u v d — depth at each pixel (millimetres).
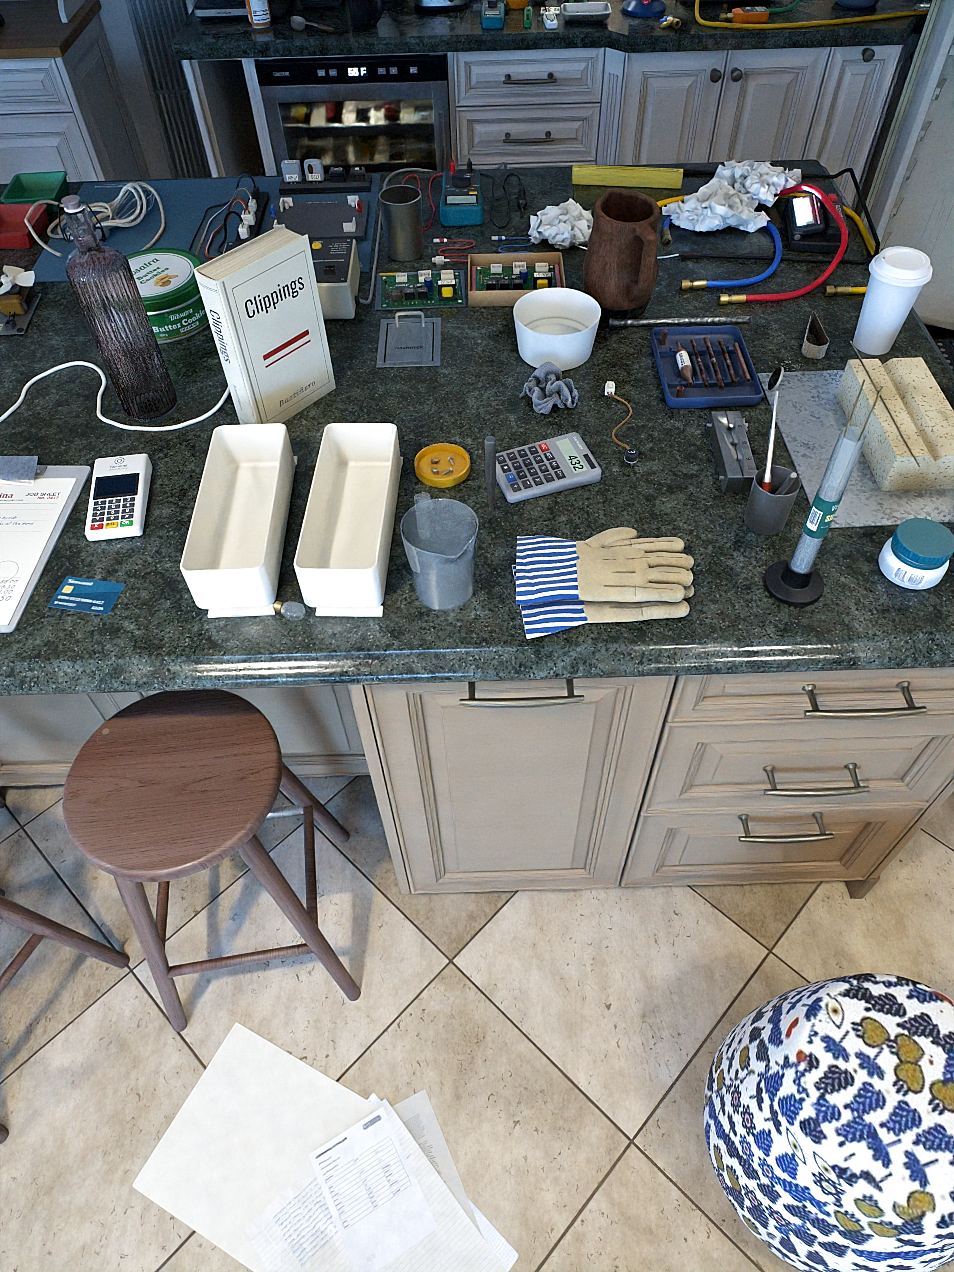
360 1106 1543
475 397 1368
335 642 1060
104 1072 1588
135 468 1227
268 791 1229
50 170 2880
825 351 1412
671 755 1288
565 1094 1551
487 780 1329
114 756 1272
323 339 1314
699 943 1716
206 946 1731
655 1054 1590
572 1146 1500
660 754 1274
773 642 1052
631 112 2575
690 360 1415
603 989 1664
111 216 1749
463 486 1236
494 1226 1430
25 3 2846
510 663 1051
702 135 2631
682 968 1686
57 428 1338
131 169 3145
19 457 1258
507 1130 1517
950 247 2737
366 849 1855
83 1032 1633
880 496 1202
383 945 1725
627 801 1404
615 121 2599
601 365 1416
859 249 1636
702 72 2495
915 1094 1106
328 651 1052
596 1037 1610
